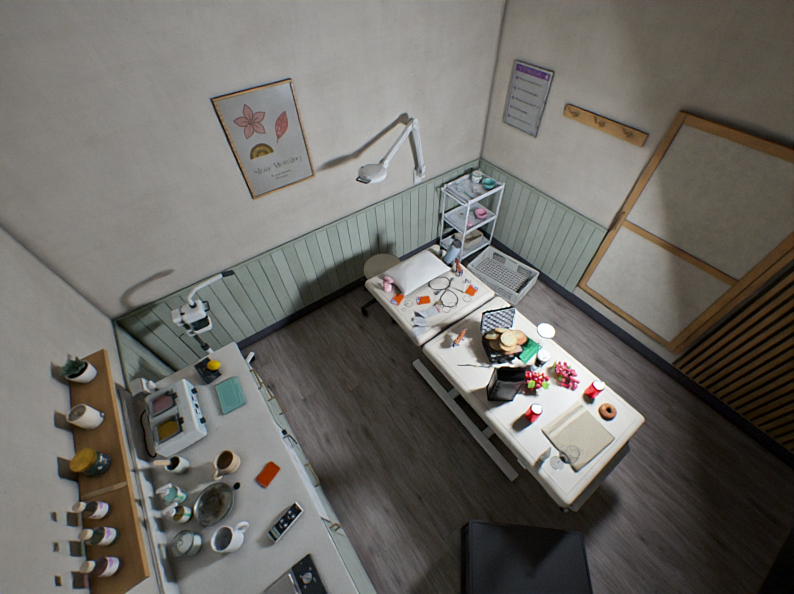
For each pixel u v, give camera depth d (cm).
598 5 195.0
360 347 297.7
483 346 211.2
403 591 192.7
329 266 298.9
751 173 173.0
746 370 222.3
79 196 163.5
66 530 100.3
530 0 223.9
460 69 251.5
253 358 288.5
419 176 288.6
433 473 232.3
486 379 198.9
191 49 154.6
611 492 222.3
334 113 215.3
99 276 191.7
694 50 171.1
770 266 187.7
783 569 193.6
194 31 151.3
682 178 199.3
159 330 236.3
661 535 206.4
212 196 202.2
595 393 184.2
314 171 232.7
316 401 266.9
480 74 265.8
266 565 134.2
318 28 180.1
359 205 276.5
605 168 237.6
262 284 266.3
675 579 192.7
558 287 327.8
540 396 191.7
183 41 151.2
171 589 126.3
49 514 97.9
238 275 247.6
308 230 261.4
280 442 164.8
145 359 226.1
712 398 252.2
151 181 178.2
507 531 175.7
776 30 145.9
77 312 177.1
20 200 151.1
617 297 275.1
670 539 205.0
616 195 240.4
